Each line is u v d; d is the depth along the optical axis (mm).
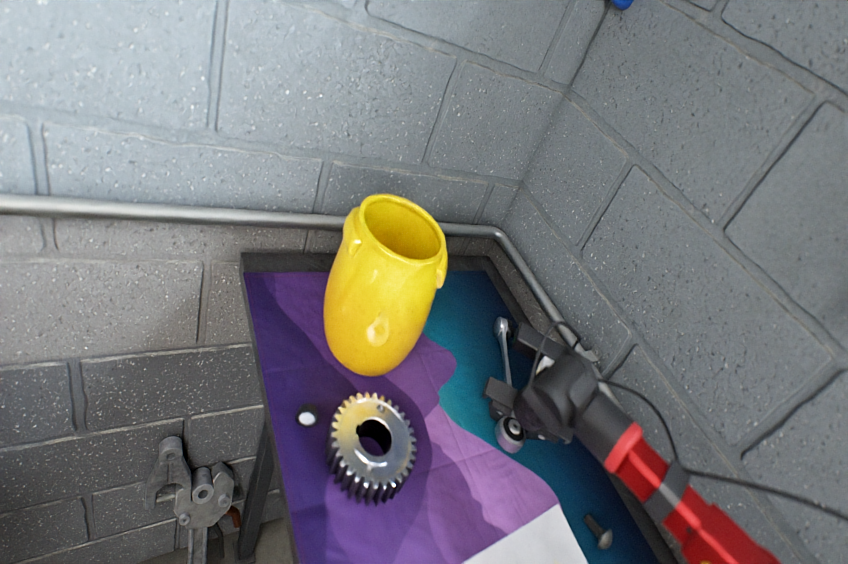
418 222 735
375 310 644
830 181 587
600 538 698
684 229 743
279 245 854
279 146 739
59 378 810
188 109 640
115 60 568
